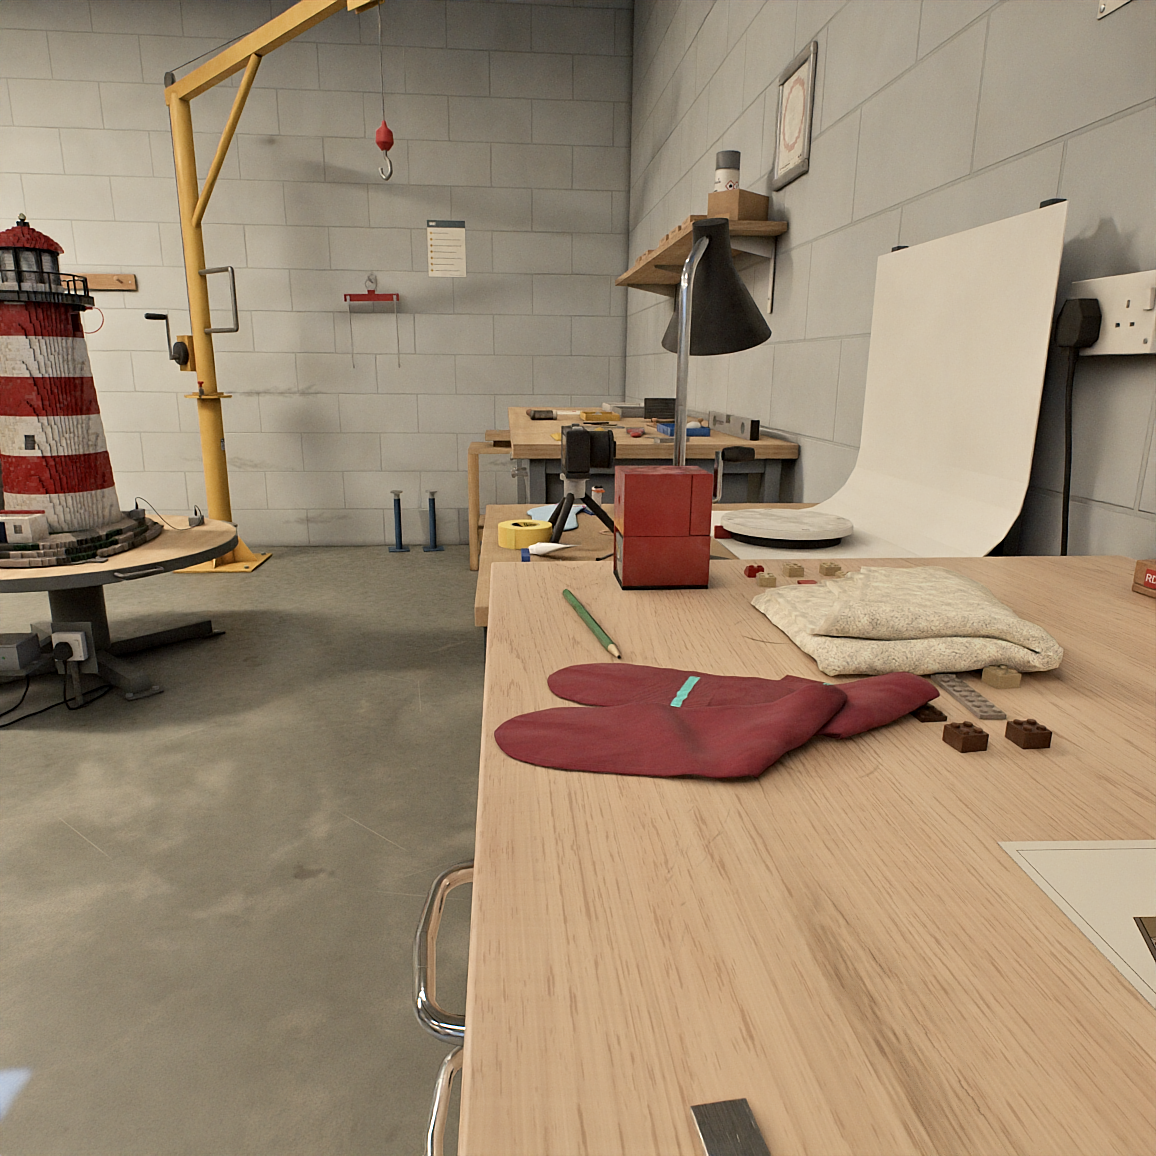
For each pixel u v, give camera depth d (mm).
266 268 4564
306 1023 1362
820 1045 246
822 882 325
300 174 4465
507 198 4586
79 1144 1147
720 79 2707
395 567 4457
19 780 2144
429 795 2090
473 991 266
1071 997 266
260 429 4771
